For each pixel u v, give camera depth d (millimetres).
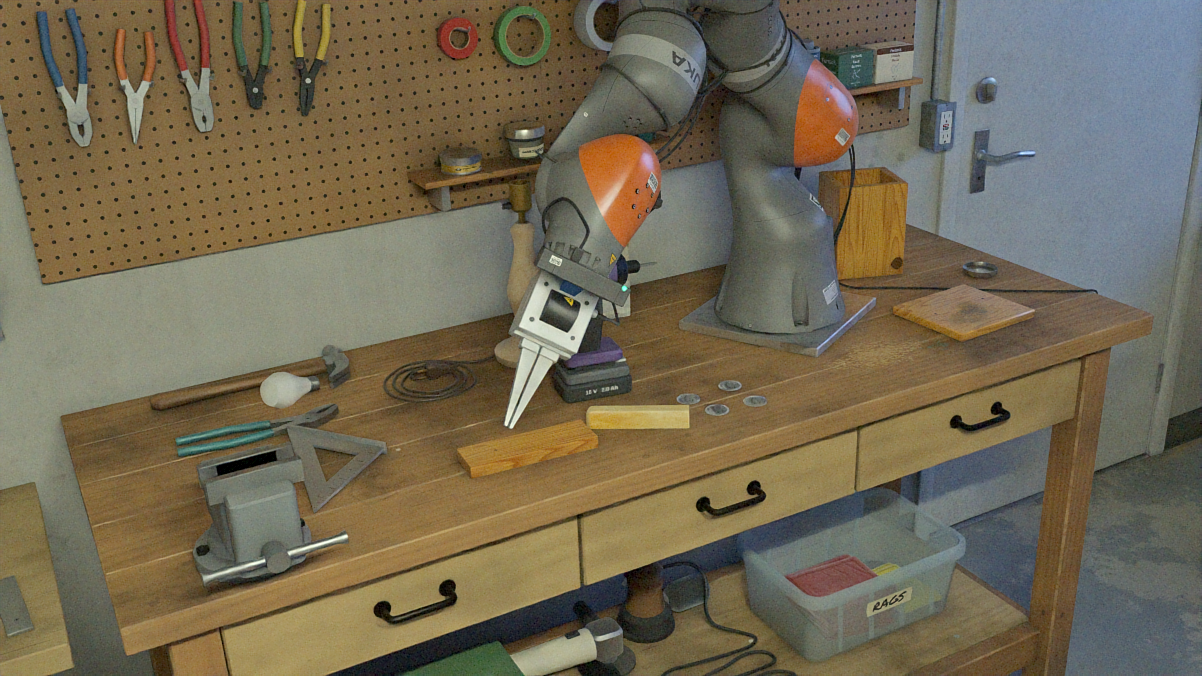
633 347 2141
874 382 1972
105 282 1947
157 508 1685
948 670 2370
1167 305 3334
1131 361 3341
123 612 1459
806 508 1993
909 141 2675
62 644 1570
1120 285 3205
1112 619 2819
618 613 2581
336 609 1620
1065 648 2491
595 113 1669
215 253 2017
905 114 2611
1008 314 2175
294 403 1981
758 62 1866
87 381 1986
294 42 1923
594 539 1796
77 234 1880
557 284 1576
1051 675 2500
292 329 2127
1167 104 3053
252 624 1566
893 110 2591
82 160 1847
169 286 1999
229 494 1413
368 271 2160
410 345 2187
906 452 2065
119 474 1780
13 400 1940
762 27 1791
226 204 1975
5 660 1543
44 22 1738
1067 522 2345
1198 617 2814
